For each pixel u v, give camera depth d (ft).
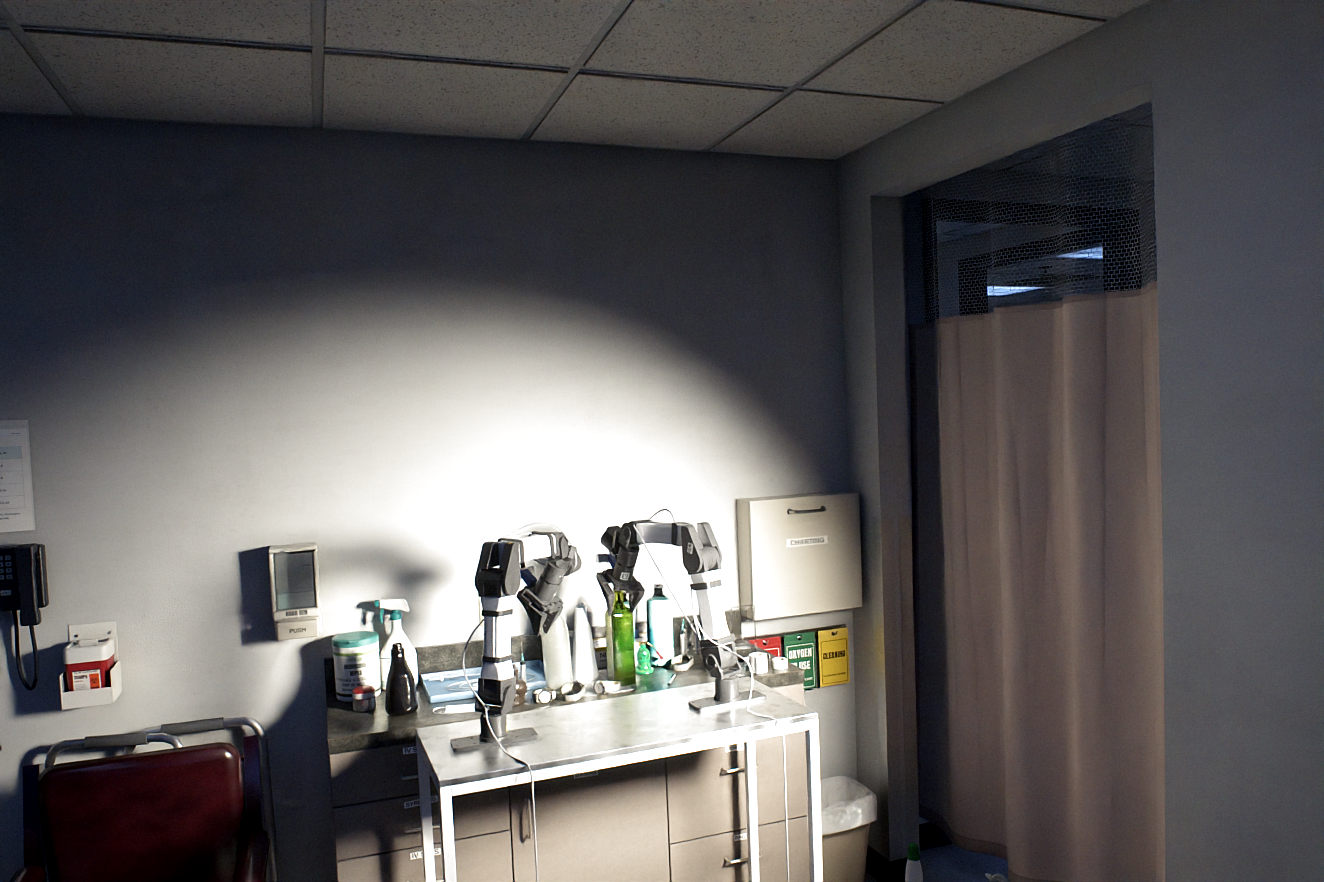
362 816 7.880
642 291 10.198
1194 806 6.820
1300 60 5.794
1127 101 7.331
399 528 9.381
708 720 7.652
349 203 9.142
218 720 8.643
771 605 10.422
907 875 9.683
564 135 9.525
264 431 8.929
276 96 8.010
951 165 9.179
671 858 8.857
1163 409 6.919
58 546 8.356
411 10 6.447
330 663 9.125
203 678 8.794
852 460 11.031
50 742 8.365
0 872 8.247
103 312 8.435
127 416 8.524
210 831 7.859
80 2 6.054
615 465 10.140
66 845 7.495
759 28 7.012
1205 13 6.397
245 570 8.900
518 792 8.336
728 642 8.087
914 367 11.415
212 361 8.758
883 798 10.752
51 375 8.305
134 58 7.027
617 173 10.069
